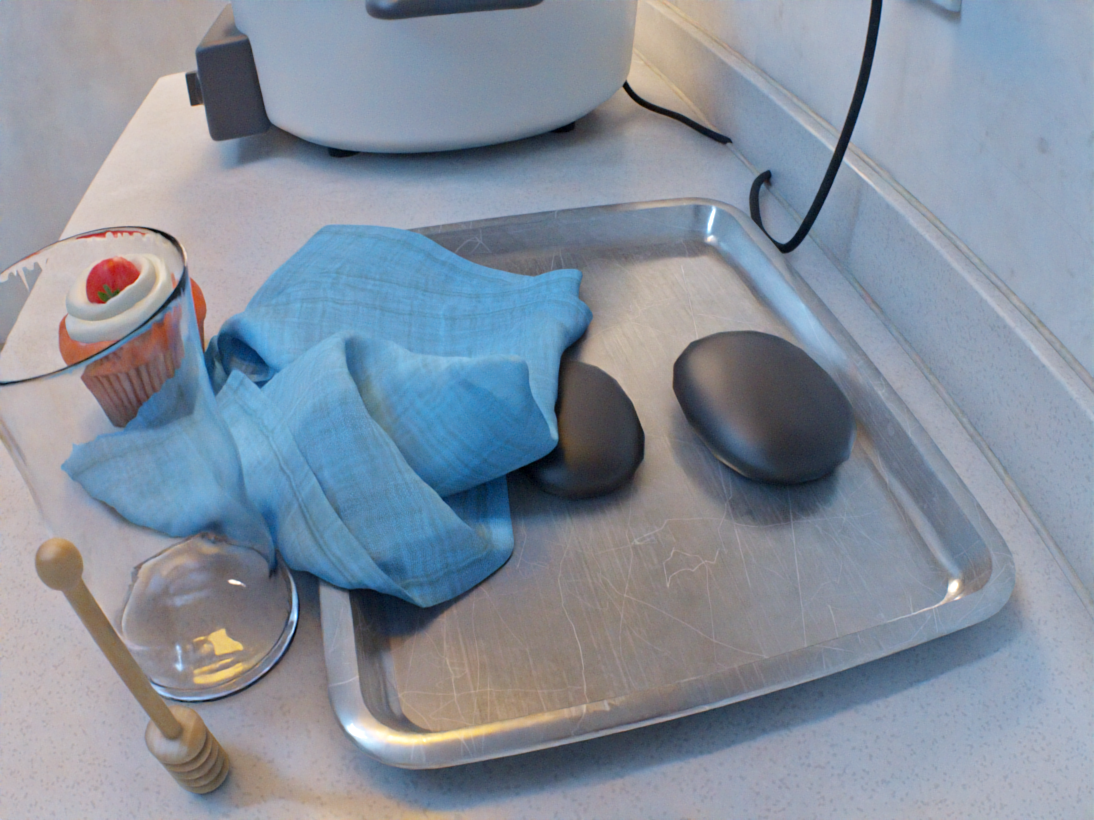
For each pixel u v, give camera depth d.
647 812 0.228
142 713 0.248
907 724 0.244
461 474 0.299
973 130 0.333
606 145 0.577
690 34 0.614
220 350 0.380
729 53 0.572
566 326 0.361
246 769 0.236
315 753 0.242
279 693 0.258
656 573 0.292
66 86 1.388
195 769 0.220
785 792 0.230
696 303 0.418
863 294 0.430
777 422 0.314
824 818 0.222
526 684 0.259
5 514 0.314
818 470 0.308
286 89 0.515
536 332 0.354
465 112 0.508
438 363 0.298
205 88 0.527
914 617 0.252
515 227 0.446
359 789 0.233
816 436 0.311
